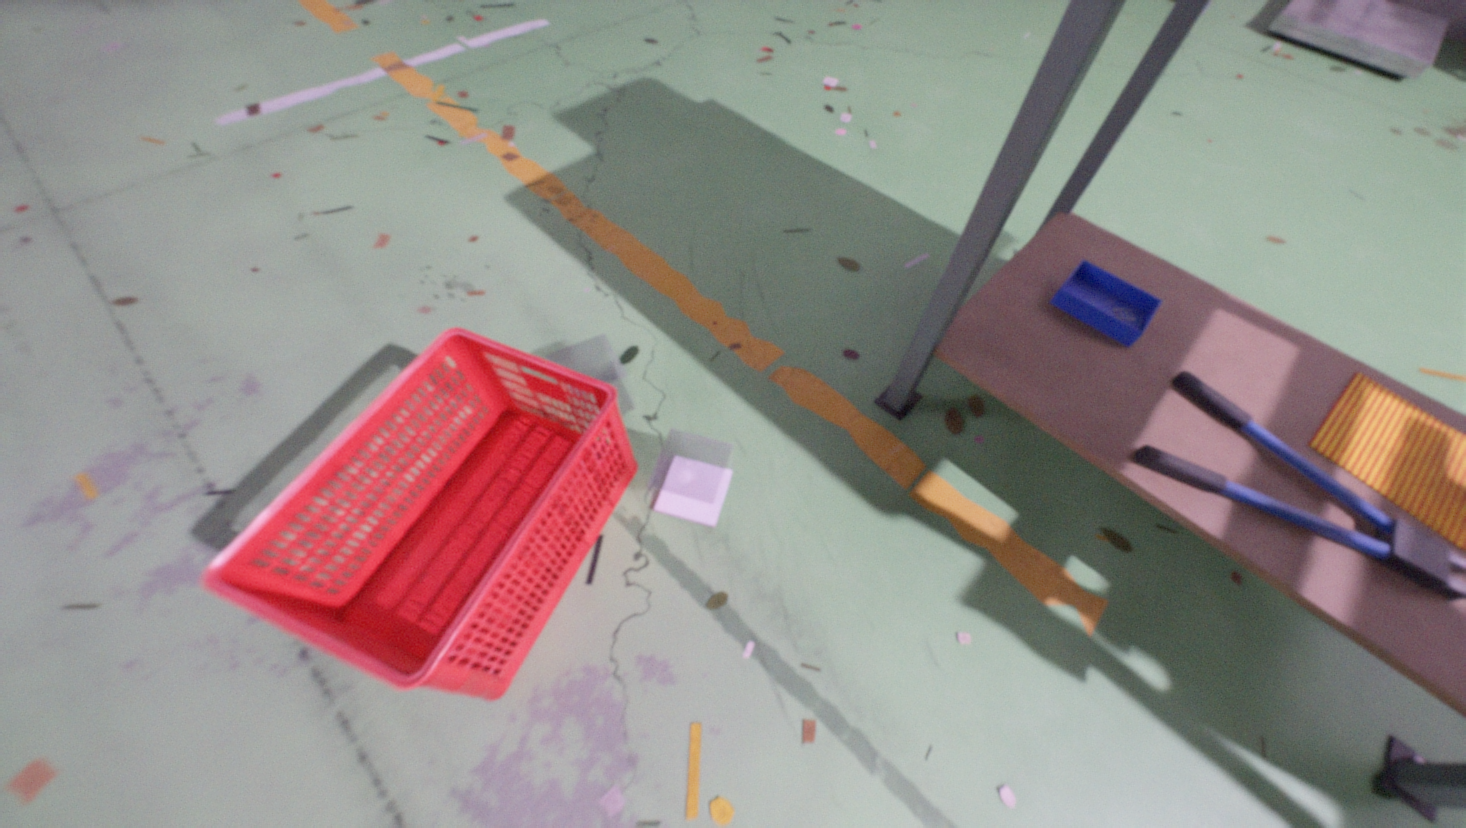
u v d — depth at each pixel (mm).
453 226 1153
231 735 637
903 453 913
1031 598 791
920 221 1270
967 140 1484
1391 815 670
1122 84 1735
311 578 641
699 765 650
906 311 1101
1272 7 2213
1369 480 732
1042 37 1897
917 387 994
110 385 885
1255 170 1496
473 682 588
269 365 927
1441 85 1895
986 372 797
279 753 631
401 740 645
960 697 711
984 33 1883
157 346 934
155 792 604
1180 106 1678
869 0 1977
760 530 821
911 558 812
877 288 1133
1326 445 760
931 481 887
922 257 1195
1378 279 1263
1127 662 750
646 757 652
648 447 888
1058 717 706
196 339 947
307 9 1650
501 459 847
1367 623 624
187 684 662
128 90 1351
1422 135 1677
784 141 1420
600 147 1350
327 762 629
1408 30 1953
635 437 896
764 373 989
